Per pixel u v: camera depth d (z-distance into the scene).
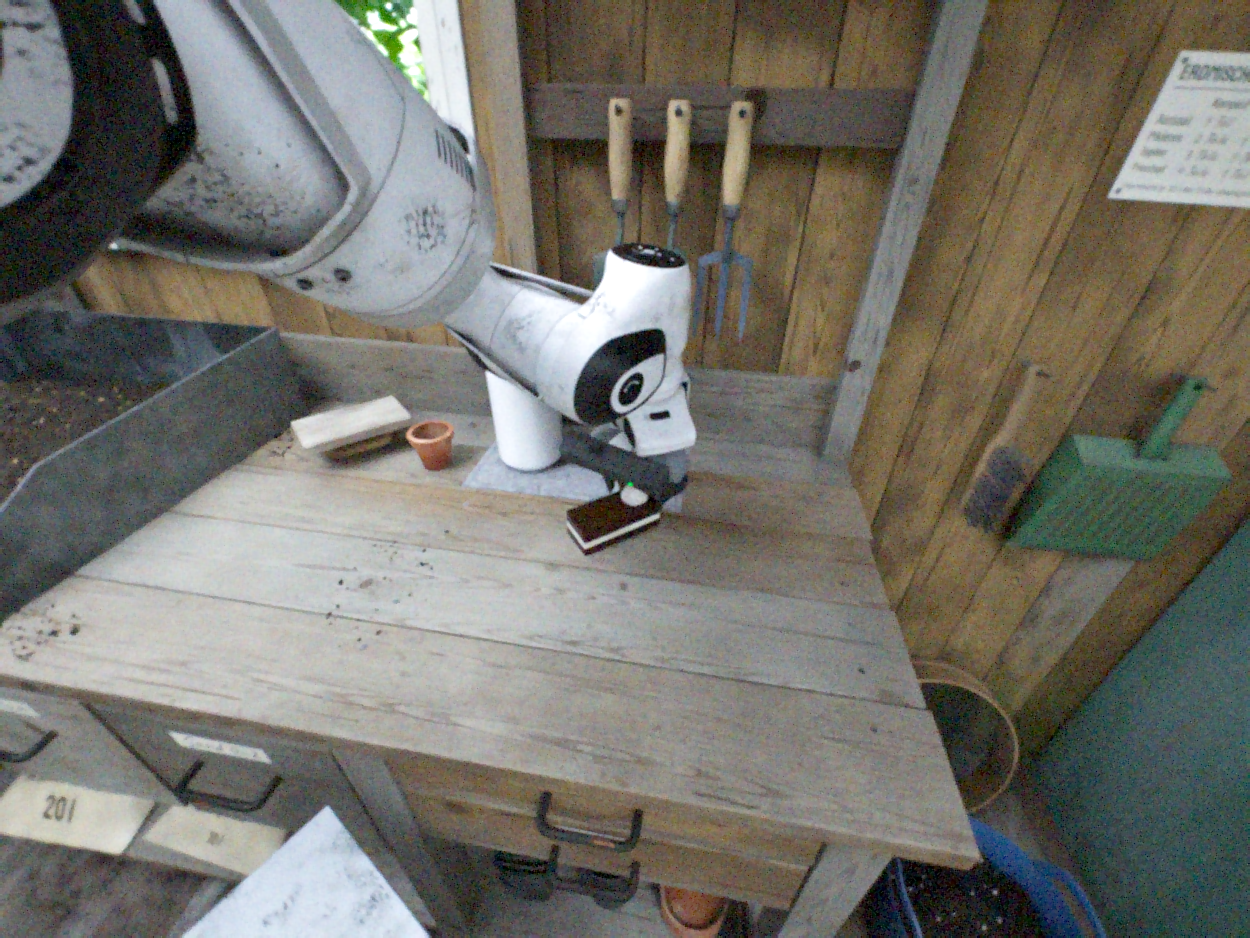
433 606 0.587
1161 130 0.609
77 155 0.090
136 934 0.994
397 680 0.509
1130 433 0.813
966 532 0.963
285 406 0.901
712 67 0.646
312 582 0.614
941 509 0.945
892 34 0.603
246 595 0.595
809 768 0.448
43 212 0.087
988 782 1.153
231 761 0.629
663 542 0.687
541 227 0.786
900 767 0.450
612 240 0.779
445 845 0.731
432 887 0.757
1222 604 0.875
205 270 0.919
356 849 0.498
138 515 0.681
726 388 0.858
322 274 0.213
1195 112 0.596
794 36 0.618
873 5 0.592
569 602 0.597
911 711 0.494
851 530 0.716
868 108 0.611
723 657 0.540
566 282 0.826
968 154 0.653
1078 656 1.088
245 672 0.512
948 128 0.596
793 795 0.429
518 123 0.664
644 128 0.658
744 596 0.611
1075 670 1.111
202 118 0.151
